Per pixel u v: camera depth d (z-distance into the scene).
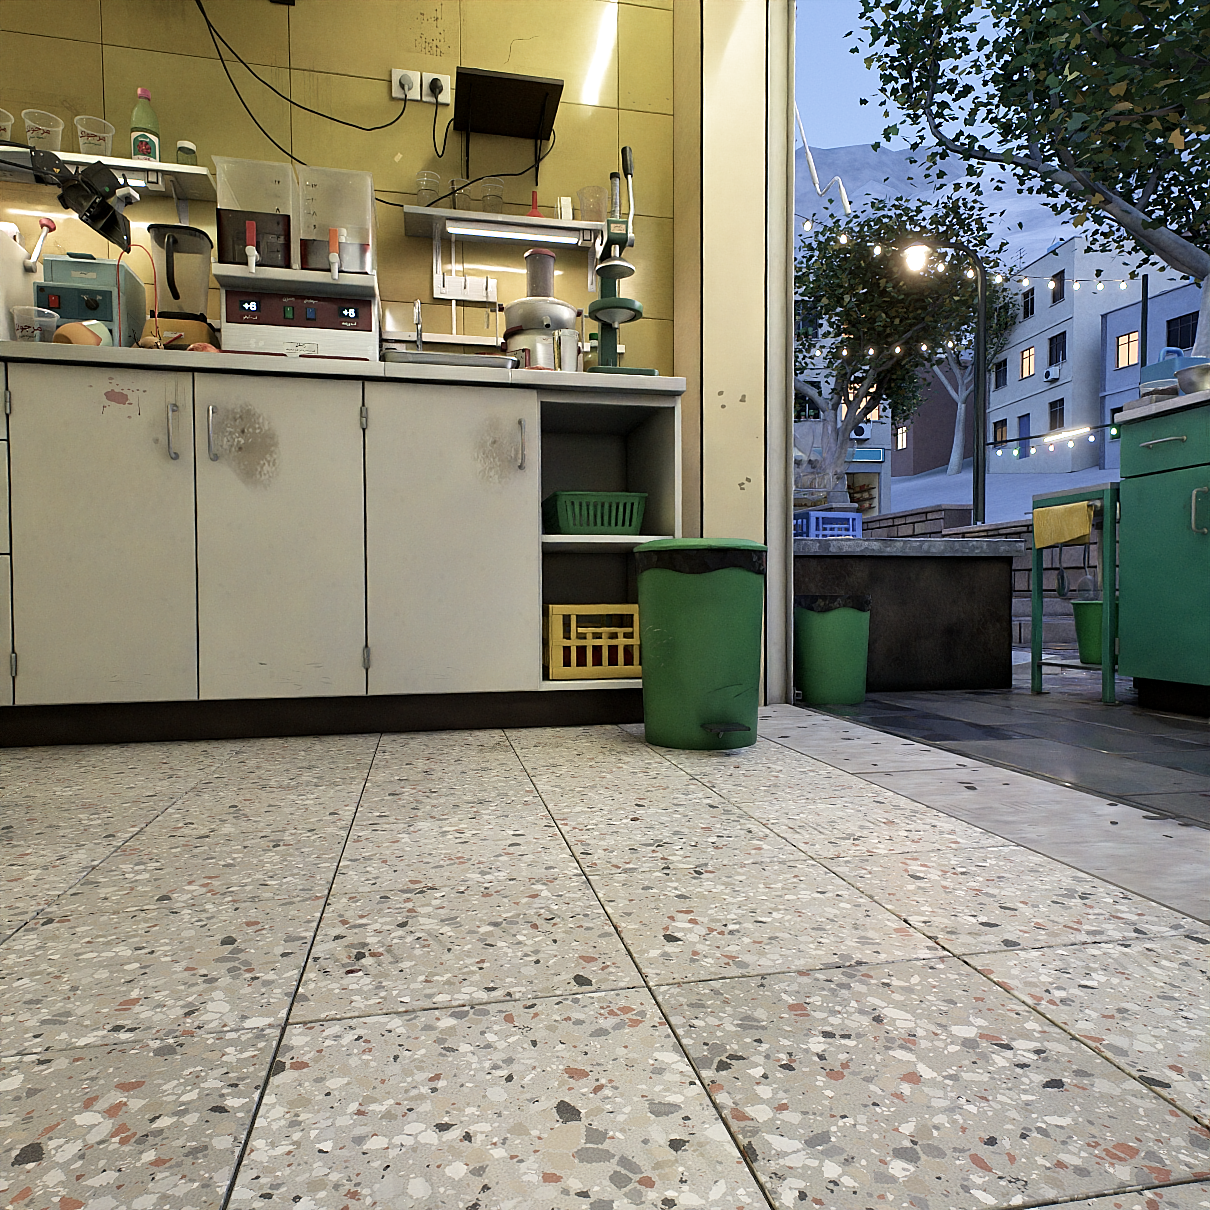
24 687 1.908
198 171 2.352
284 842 1.189
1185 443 2.360
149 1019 0.696
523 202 2.705
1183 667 2.371
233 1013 0.704
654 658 1.916
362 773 1.648
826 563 2.949
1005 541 3.072
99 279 2.257
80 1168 0.517
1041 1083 0.600
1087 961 0.797
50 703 1.920
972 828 1.245
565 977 0.763
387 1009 0.707
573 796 1.450
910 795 1.453
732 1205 0.481
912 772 1.640
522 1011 0.703
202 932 0.873
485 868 1.069
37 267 2.338
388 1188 0.496
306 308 2.292
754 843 1.171
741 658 1.884
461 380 2.070
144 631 1.956
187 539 1.971
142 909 0.941
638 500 2.293
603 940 0.844
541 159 2.646
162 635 1.964
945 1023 0.682
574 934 0.859
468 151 2.602
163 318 2.293
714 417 2.558
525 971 0.776
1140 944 0.836
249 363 1.968
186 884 1.019
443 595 2.093
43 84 2.423
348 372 2.013
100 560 1.935
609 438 2.766
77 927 0.891
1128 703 2.667
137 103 2.473
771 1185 0.497
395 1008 0.708
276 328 2.283
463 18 2.657
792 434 2.611
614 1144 0.534
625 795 1.455
